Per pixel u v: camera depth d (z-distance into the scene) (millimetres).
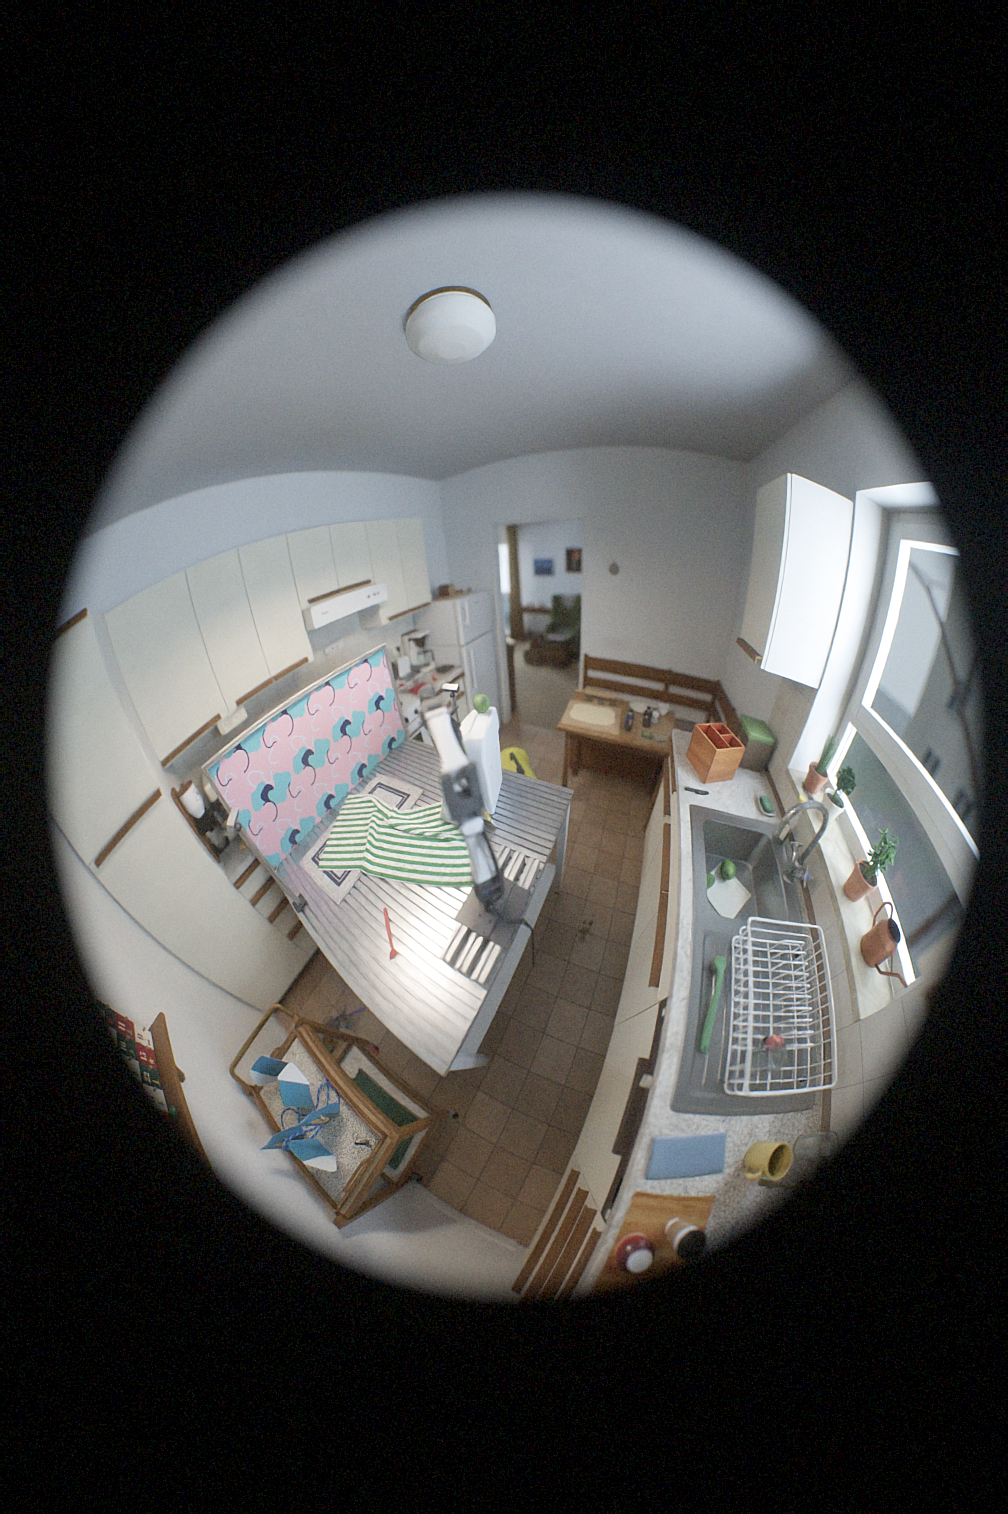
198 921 569
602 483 1666
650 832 1667
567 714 1922
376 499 1635
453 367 608
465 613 2206
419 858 1006
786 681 922
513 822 1132
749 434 701
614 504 1720
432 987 644
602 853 1899
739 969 490
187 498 433
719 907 785
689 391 598
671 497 1484
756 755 1039
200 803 674
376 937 753
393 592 1770
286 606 1067
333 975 1221
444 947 709
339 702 1192
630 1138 303
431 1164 507
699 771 1109
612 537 1872
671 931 737
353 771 1344
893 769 315
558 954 1386
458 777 622
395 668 2172
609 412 987
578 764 2578
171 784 580
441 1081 854
